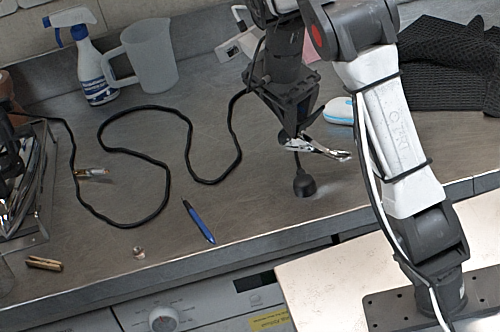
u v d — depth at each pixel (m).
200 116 1.510
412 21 1.682
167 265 1.227
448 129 1.412
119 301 1.310
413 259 1.007
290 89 1.250
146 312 1.340
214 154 1.423
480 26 1.583
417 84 1.511
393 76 0.945
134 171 1.411
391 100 0.951
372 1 0.920
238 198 1.333
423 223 1.002
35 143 1.433
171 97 1.567
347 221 1.281
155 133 1.486
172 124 1.501
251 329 1.444
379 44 0.959
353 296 1.119
